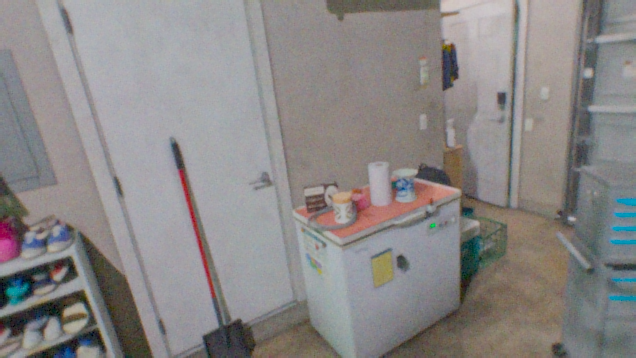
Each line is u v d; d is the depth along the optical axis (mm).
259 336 2373
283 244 2346
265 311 2381
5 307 1429
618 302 1535
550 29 3110
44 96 1563
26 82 1522
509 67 3411
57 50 1543
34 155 1583
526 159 3596
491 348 2108
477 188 4124
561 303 2390
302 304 2503
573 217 3296
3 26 1450
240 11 1910
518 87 3459
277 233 2306
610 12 2718
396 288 2065
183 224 1986
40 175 1608
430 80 2719
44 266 1558
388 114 2576
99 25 1611
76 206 1708
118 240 1821
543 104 3321
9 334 1566
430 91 2742
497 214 3753
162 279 1989
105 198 1753
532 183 3607
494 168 3849
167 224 1942
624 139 2857
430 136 2842
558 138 3287
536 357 2009
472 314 2396
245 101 2024
